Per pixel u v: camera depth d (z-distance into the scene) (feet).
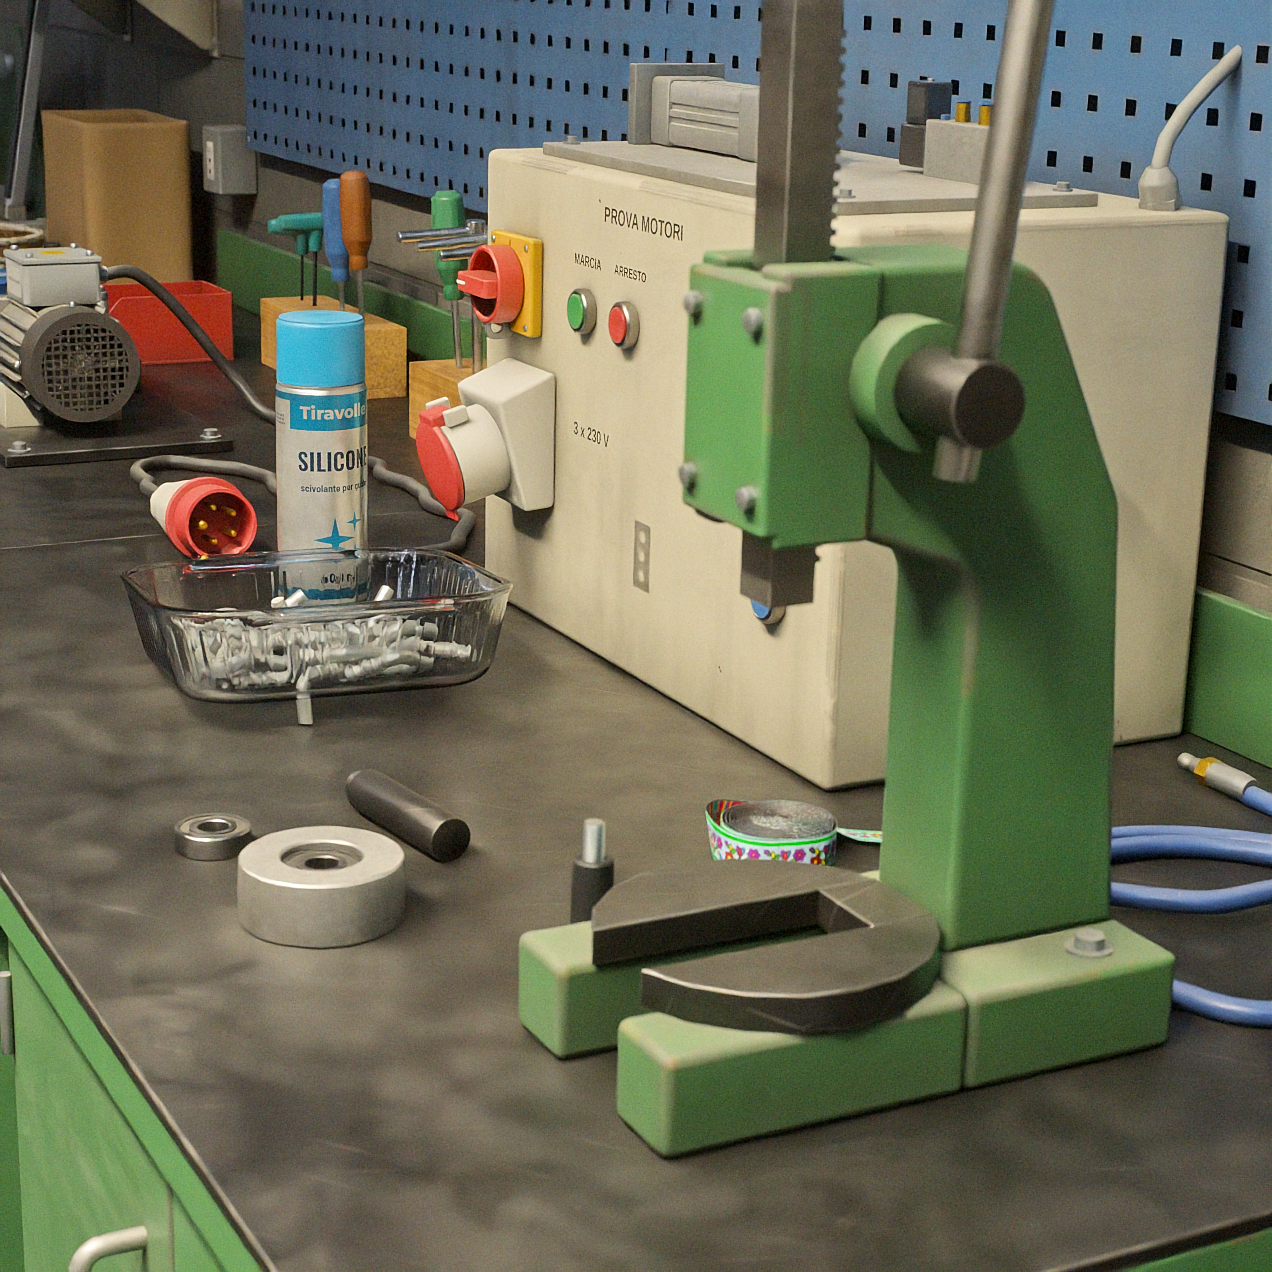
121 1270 4.006
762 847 4.065
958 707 3.342
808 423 3.074
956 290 3.140
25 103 11.656
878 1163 3.146
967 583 3.281
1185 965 3.783
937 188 4.630
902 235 4.249
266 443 7.421
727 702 4.791
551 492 5.398
